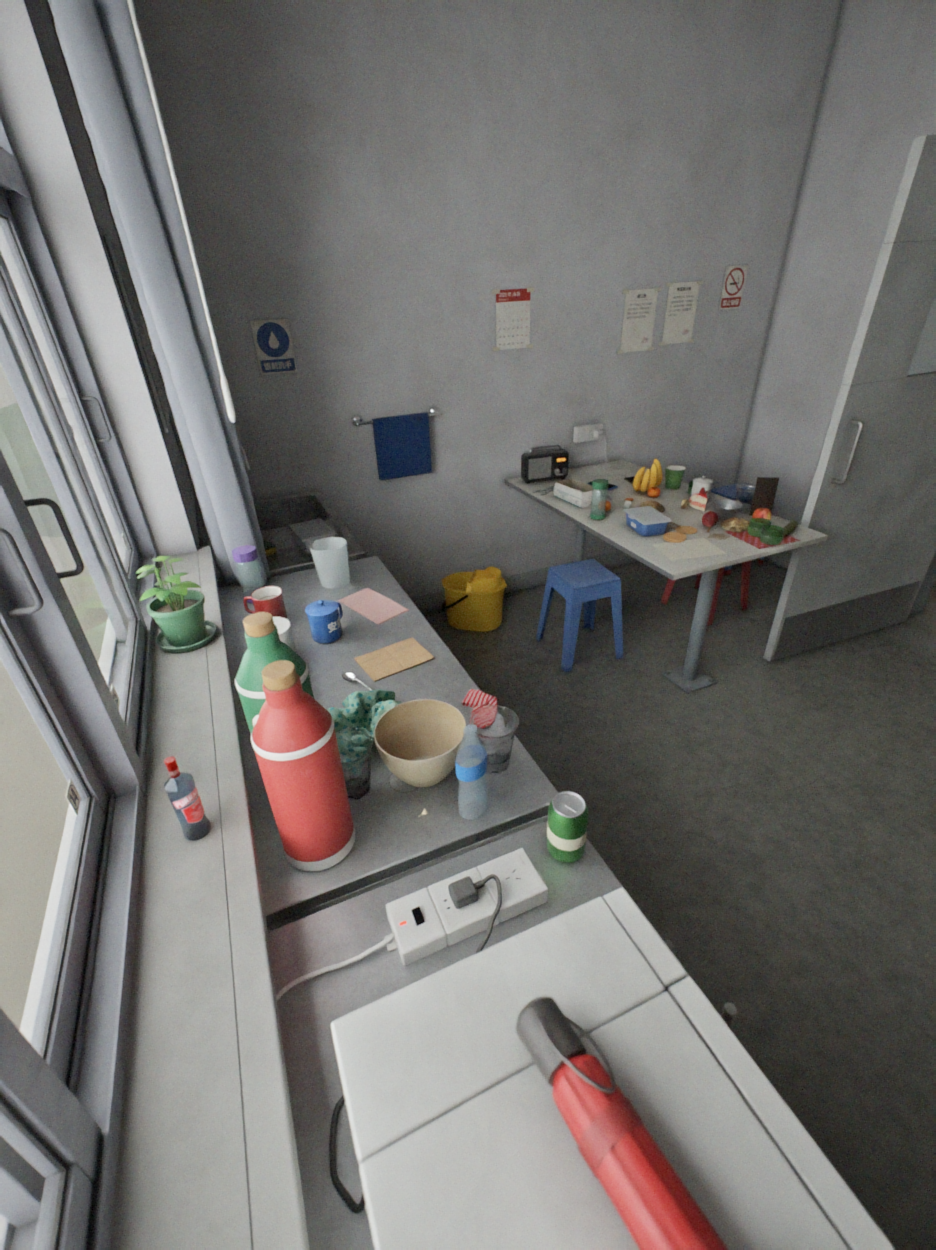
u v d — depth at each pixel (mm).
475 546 3415
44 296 1469
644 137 2756
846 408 2303
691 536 2471
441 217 2565
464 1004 565
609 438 3444
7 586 771
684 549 2358
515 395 3081
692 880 1900
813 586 2761
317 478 2864
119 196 1377
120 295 1637
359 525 3065
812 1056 1478
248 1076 643
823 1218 436
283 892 965
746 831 2058
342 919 920
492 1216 441
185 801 871
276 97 2177
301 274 2453
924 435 2545
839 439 2369
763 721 2550
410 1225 438
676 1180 419
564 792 978
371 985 834
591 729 2542
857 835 2032
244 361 2514
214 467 1724
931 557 3004
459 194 2553
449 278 2690
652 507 2714
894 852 1971
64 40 1244
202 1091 633
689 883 1891
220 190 2230
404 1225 439
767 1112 490
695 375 3484
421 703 1205
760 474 3835
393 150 2388
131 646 1275
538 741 2488
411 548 3251
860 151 2908
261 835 1066
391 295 2625
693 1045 530
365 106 2291
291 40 2126
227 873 862
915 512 2778
